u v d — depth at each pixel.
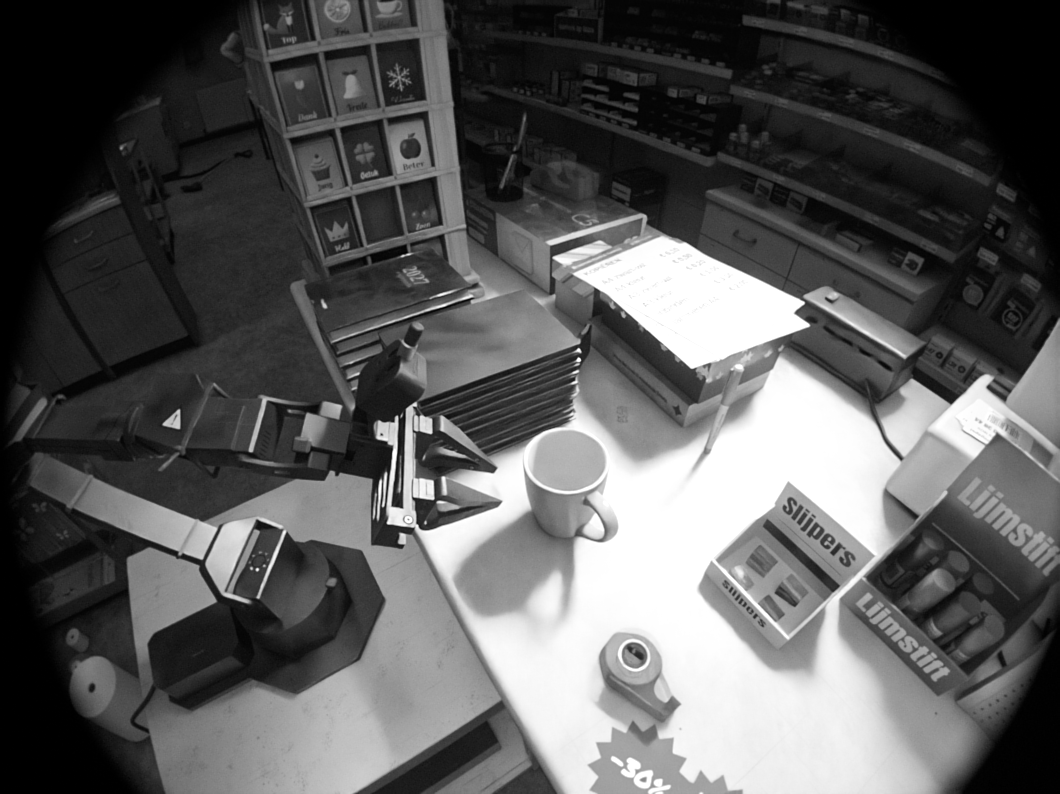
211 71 5.472
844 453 0.622
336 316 0.619
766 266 1.908
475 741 1.051
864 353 0.671
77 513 0.420
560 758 0.387
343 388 0.712
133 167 2.689
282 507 0.731
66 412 0.355
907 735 0.384
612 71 2.184
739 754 0.385
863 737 0.387
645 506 0.565
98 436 0.332
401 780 0.990
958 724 0.384
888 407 0.686
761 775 0.373
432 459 0.452
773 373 0.737
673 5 1.783
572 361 0.587
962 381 1.435
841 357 0.707
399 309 0.633
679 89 1.900
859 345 0.673
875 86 1.492
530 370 0.557
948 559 0.400
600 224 0.876
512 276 0.940
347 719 0.526
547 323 0.598
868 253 1.612
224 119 5.920
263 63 0.504
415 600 0.630
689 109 1.950
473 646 0.463
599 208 0.930
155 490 1.835
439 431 0.427
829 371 0.742
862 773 0.366
